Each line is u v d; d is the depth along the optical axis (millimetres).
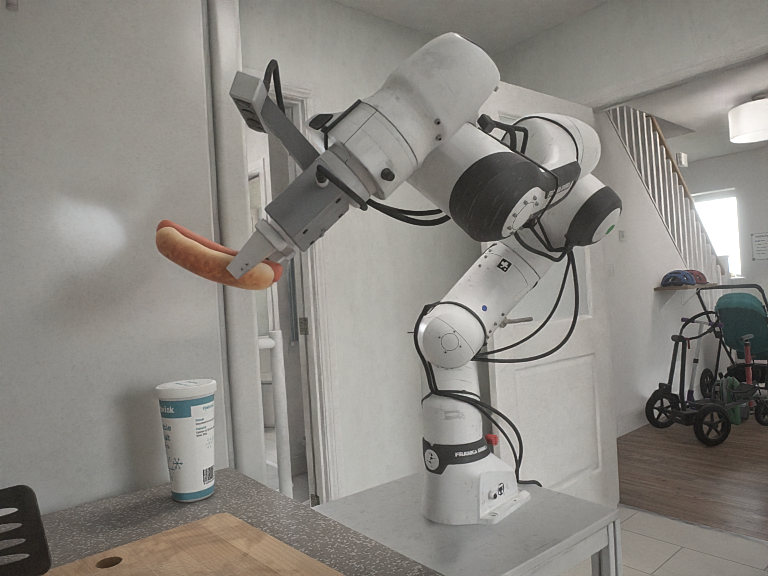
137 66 750
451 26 2750
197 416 647
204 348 795
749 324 4659
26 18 665
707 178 6326
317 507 1083
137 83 749
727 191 6326
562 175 640
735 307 4682
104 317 711
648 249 4315
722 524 2406
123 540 550
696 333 4862
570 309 2499
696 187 6425
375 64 2583
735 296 4624
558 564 866
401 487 1166
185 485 644
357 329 2451
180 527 532
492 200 542
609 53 2586
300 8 2327
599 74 2631
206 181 807
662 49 2395
